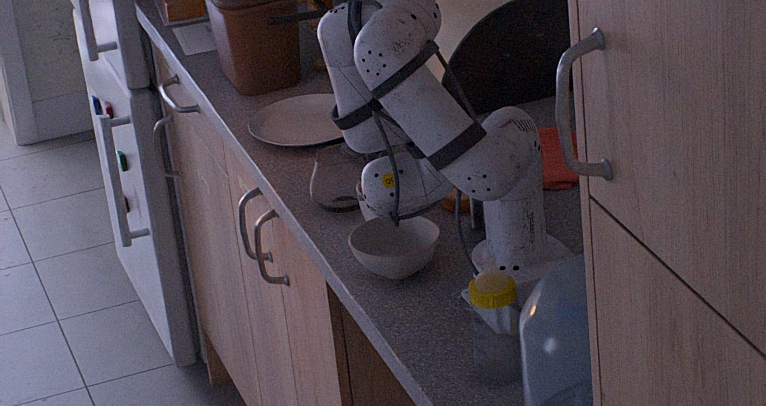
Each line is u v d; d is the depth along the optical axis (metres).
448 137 2.430
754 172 1.504
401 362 2.560
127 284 4.765
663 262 1.725
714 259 1.612
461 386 2.492
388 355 2.606
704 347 1.675
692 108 1.583
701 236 1.626
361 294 2.732
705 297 1.648
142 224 4.260
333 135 3.198
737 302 1.590
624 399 1.889
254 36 3.343
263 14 3.329
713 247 1.609
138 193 4.206
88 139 5.567
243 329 3.762
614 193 1.787
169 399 4.272
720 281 1.612
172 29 3.723
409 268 2.712
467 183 2.454
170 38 3.685
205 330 4.200
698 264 1.646
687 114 1.595
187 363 4.304
